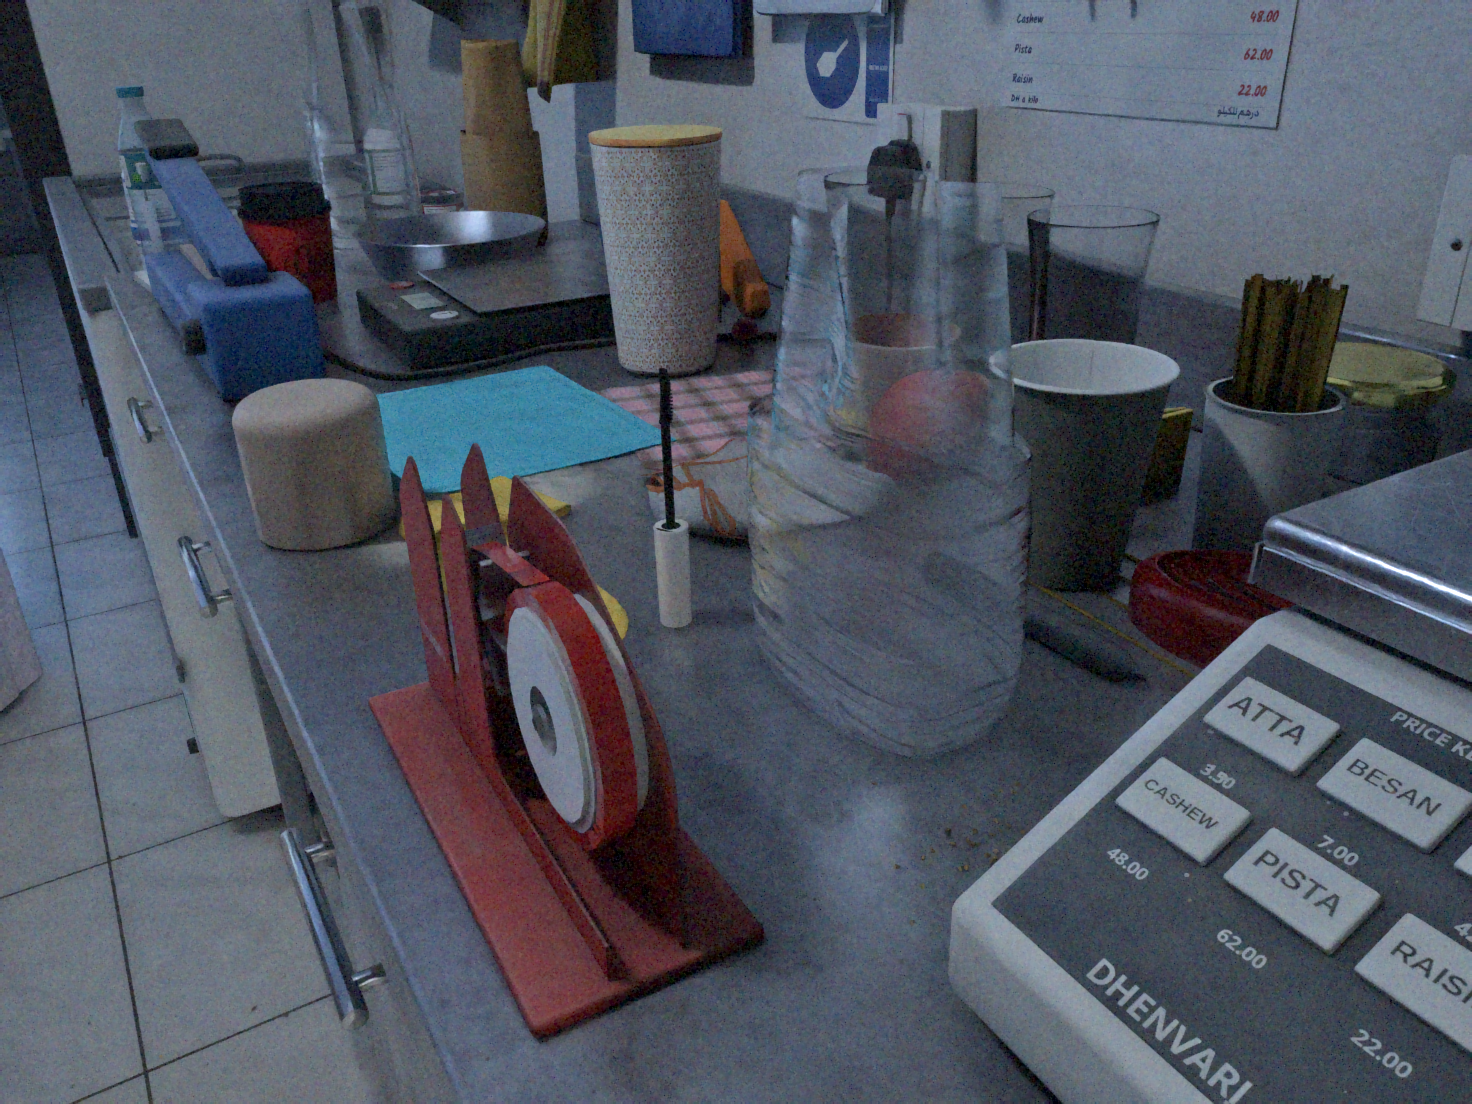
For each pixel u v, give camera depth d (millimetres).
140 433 1186
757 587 607
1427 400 592
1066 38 848
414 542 472
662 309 917
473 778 454
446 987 366
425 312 1017
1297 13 696
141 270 1393
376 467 669
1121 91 816
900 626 565
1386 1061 256
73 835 1822
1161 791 322
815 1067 335
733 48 1194
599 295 1035
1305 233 724
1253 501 585
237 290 894
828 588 603
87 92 2369
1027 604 550
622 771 346
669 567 555
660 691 518
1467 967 260
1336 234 707
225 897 1684
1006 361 598
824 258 1143
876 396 740
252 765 1748
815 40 1109
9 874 1745
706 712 502
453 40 2000
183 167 1074
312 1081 1393
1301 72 702
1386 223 679
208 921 1641
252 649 1583
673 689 519
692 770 464
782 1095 327
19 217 6172
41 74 2321
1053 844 328
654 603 594
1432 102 642
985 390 690
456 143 2118
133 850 1785
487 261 1199
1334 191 701
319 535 657
